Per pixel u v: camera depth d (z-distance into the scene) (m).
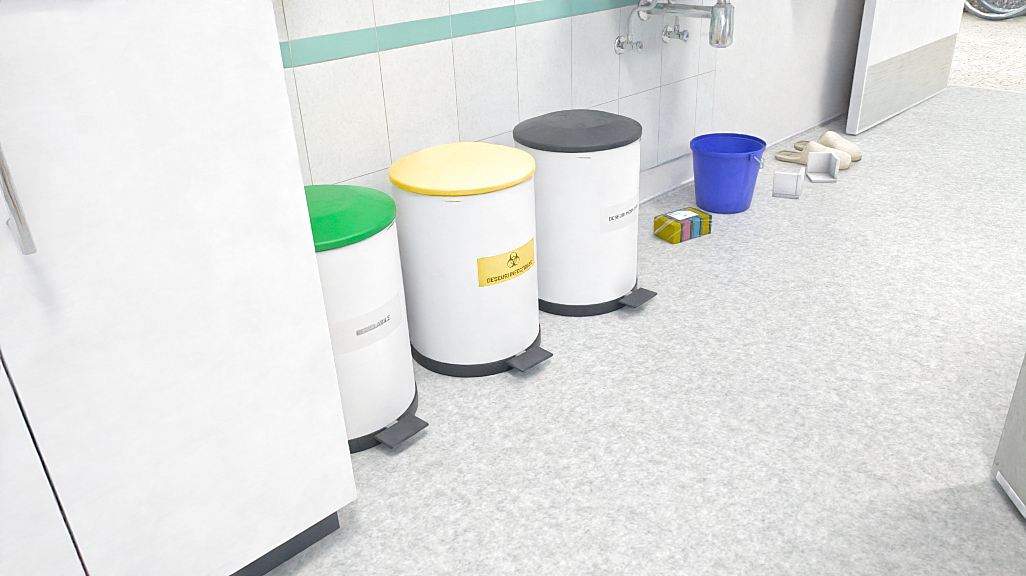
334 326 1.284
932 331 1.694
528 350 1.623
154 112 0.781
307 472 1.057
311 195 1.346
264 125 0.867
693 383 1.552
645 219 2.357
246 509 1.003
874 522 1.191
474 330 1.559
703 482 1.289
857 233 2.192
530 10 1.869
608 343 1.707
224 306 0.897
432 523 1.230
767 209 2.388
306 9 1.468
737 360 1.622
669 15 2.113
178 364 0.878
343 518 1.249
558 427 1.441
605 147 1.647
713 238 2.204
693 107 2.487
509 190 1.466
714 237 2.210
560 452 1.375
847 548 1.147
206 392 0.913
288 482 1.039
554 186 1.694
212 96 0.817
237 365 0.932
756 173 2.329
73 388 0.804
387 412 1.410
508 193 1.467
